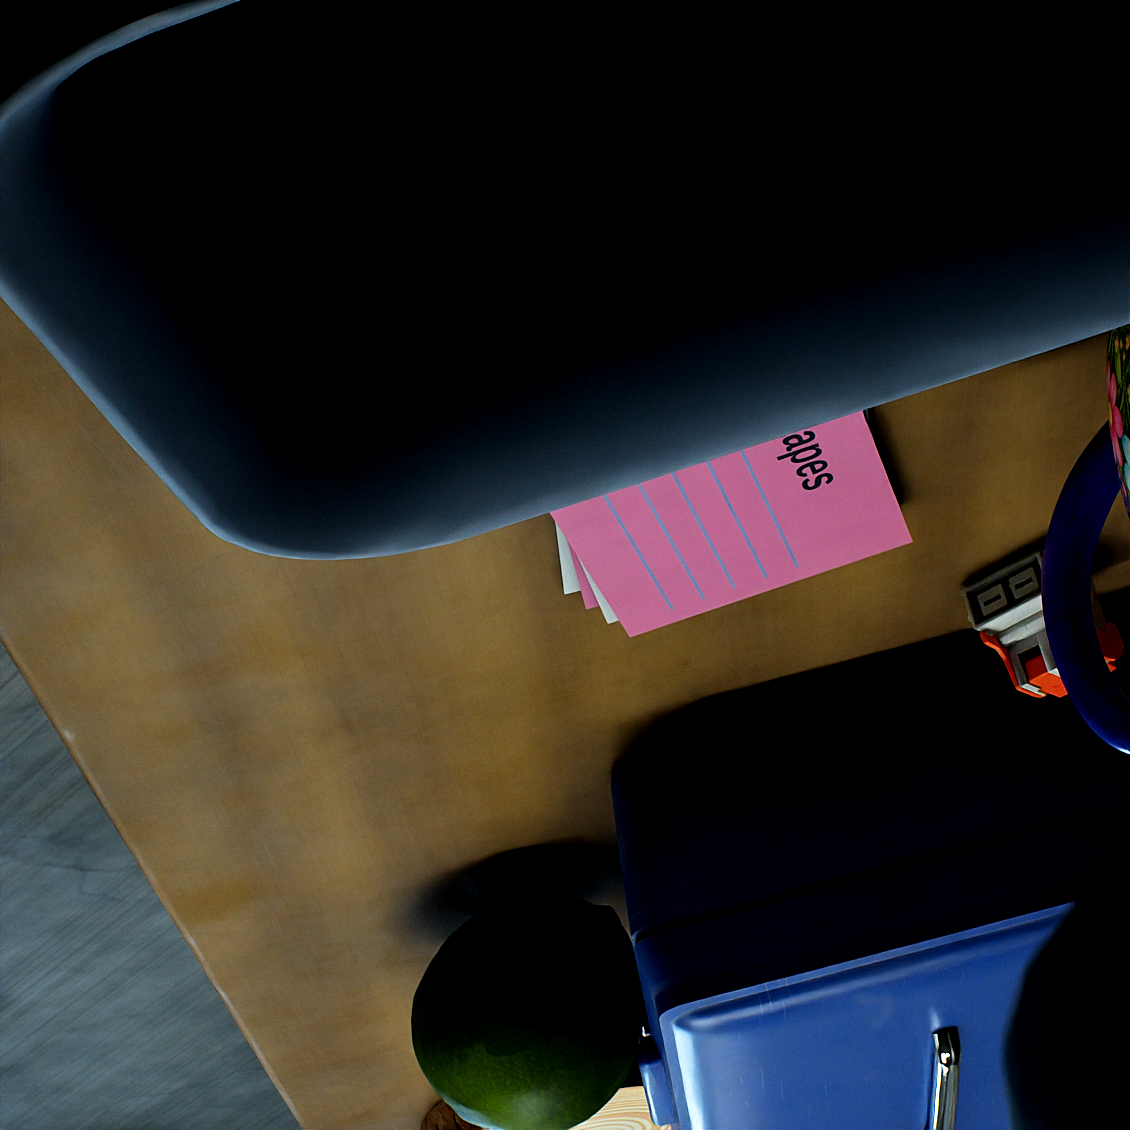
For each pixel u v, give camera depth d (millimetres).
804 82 417
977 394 726
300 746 812
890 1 418
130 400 372
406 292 421
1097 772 852
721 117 418
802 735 869
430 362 418
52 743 2865
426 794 861
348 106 433
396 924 945
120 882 3199
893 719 868
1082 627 704
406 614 757
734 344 413
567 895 959
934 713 868
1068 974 91
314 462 412
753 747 868
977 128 410
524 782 870
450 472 419
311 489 413
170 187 376
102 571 701
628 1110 1119
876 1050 897
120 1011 3537
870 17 417
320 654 766
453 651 783
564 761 863
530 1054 904
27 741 2849
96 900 3226
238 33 428
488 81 428
